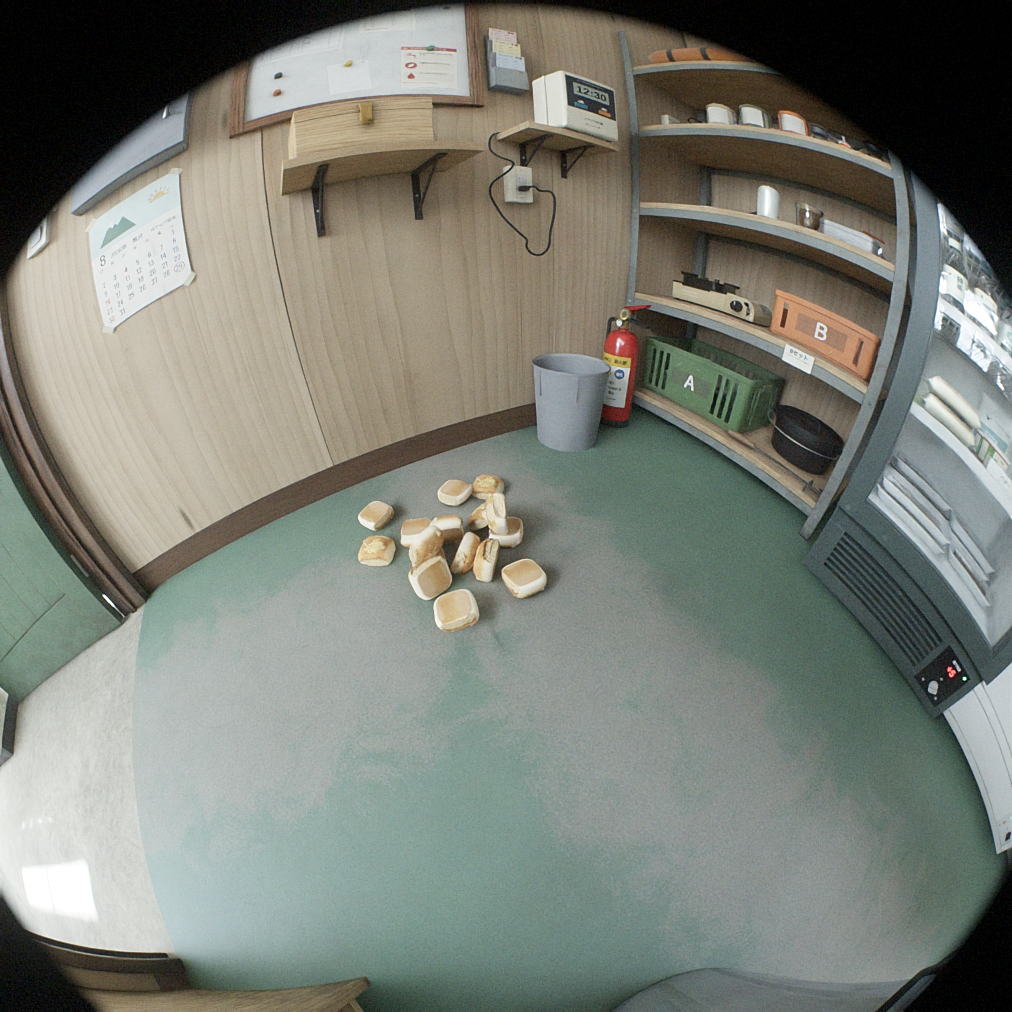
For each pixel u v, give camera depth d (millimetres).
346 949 316
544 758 526
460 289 754
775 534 833
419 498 959
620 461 1052
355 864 414
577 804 475
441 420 1031
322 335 677
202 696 587
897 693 483
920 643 423
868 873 261
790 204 413
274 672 631
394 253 603
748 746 497
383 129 238
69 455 402
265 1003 161
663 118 341
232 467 768
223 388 620
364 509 872
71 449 400
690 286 832
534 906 376
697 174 577
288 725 561
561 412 981
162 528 727
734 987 162
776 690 555
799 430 776
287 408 758
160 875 316
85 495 497
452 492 897
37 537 369
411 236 585
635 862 406
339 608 729
